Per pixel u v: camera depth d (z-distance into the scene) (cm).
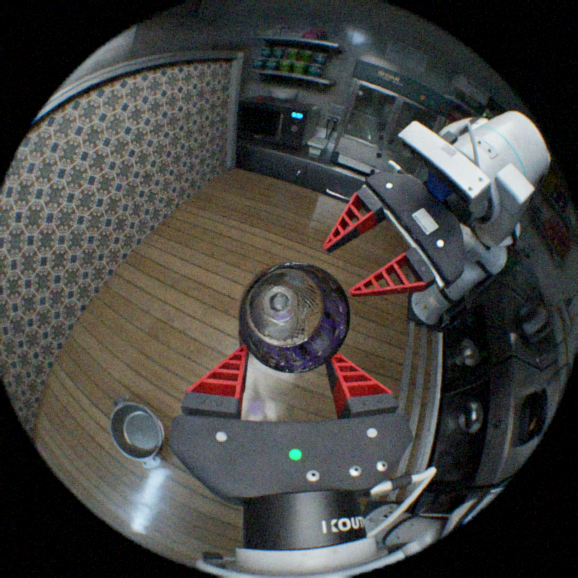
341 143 117.6
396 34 65.0
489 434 60.7
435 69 76.4
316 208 111.3
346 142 115.9
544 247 93.6
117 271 72.5
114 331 59.5
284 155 128.0
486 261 49.3
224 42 103.4
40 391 35.9
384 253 100.0
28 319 33.1
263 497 6.3
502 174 11.3
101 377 50.0
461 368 132.2
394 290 18.7
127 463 37.2
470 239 48.5
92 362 51.6
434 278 16.4
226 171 120.5
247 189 112.9
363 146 113.9
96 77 21.6
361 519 5.3
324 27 80.0
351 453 8.9
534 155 9.1
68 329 52.9
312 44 88.4
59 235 41.1
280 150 129.9
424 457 49.2
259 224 97.6
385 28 63.8
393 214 20.6
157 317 65.8
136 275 73.1
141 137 56.1
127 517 23.3
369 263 94.2
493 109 62.7
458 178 11.7
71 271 50.1
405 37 63.9
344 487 7.1
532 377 65.6
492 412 68.0
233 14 75.1
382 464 8.0
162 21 30.2
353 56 96.2
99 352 54.2
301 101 127.6
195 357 61.1
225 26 87.7
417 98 76.7
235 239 90.2
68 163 33.9
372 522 32.0
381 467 7.8
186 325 66.2
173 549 19.8
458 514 11.9
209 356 62.1
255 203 106.3
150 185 73.2
